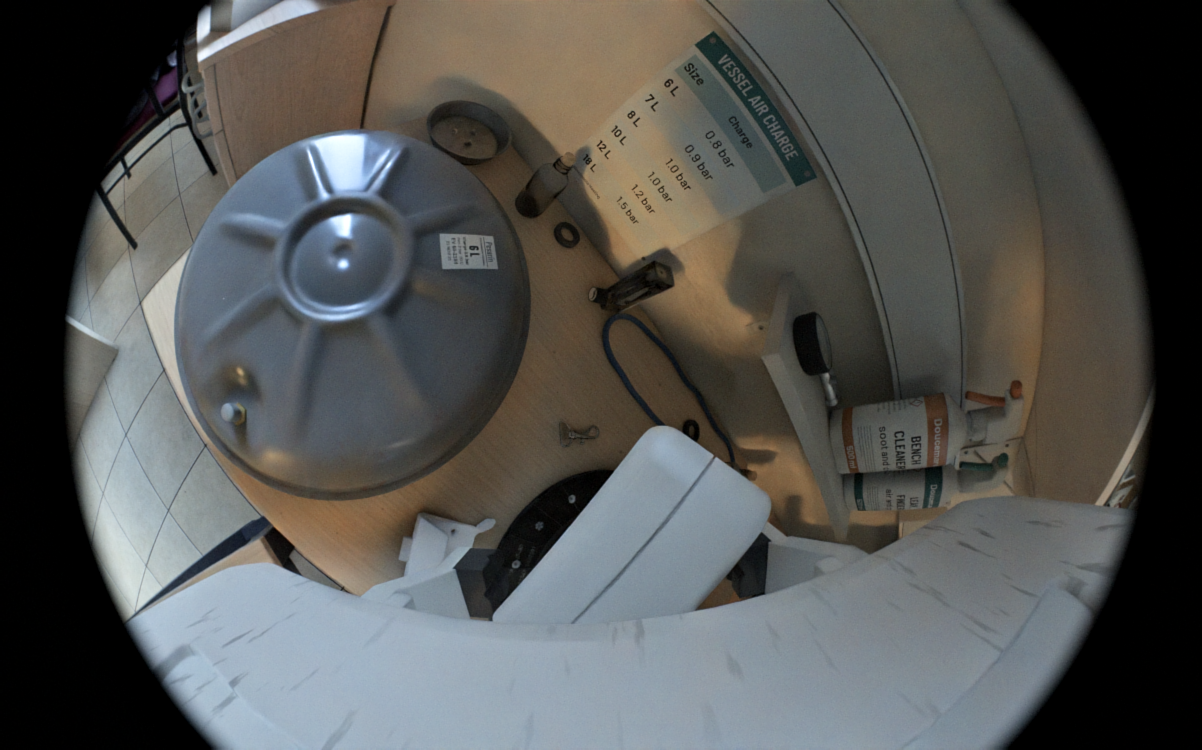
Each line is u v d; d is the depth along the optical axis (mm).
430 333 199
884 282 224
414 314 193
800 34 121
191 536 273
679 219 339
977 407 240
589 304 402
